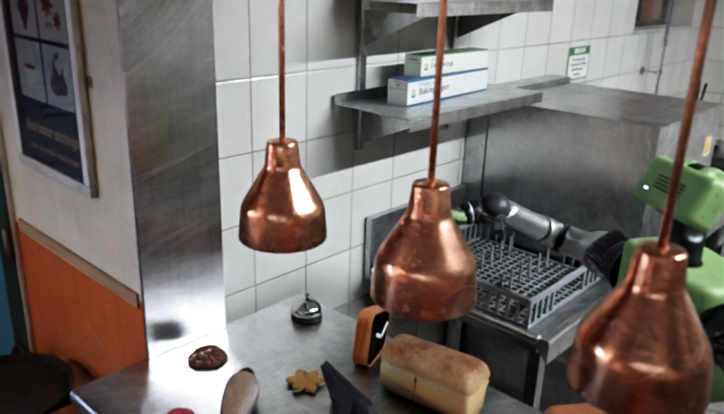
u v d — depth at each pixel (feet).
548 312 6.654
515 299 6.400
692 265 4.438
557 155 7.609
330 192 6.844
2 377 6.076
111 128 4.881
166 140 4.856
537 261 7.892
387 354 4.788
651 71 11.955
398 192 7.688
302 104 6.255
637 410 2.683
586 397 2.823
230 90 5.618
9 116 6.210
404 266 3.420
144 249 4.953
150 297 5.099
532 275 7.508
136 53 4.518
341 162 6.851
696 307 4.179
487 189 8.368
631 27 11.300
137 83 4.578
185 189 5.084
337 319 5.932
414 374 4.669
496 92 7.391
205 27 4.857
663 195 4.326
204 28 4.853
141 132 4.694
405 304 3.439
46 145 5.691
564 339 6.324
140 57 4.546
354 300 7.595
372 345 5.250
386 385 4.864
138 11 4.453
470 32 7.545
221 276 5.564
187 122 4.948
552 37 9.405
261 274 6.421
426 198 3.415
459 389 4.479
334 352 5.420
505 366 8.795
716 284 4.188
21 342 7.153
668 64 13.028
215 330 5.666
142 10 4.472
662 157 4.491
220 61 5.473
